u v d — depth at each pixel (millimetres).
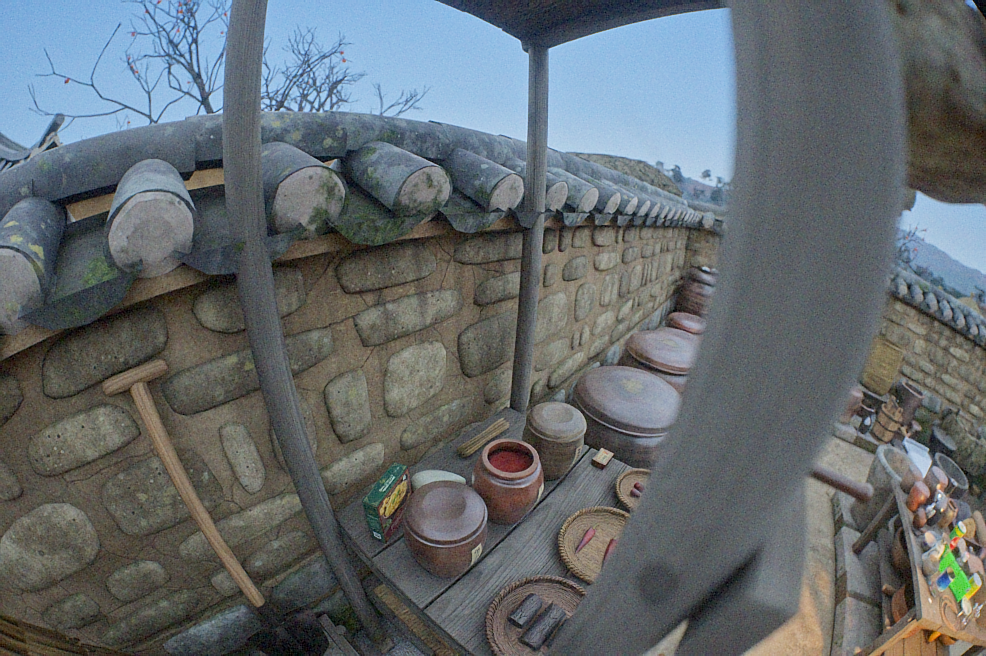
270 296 460
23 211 183
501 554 677
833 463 1727
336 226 498
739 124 60
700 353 92
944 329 1204
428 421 1008
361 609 875
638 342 1665
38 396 275
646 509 117
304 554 822
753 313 68
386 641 1048
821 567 1055
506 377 1247
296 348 630
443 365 970
